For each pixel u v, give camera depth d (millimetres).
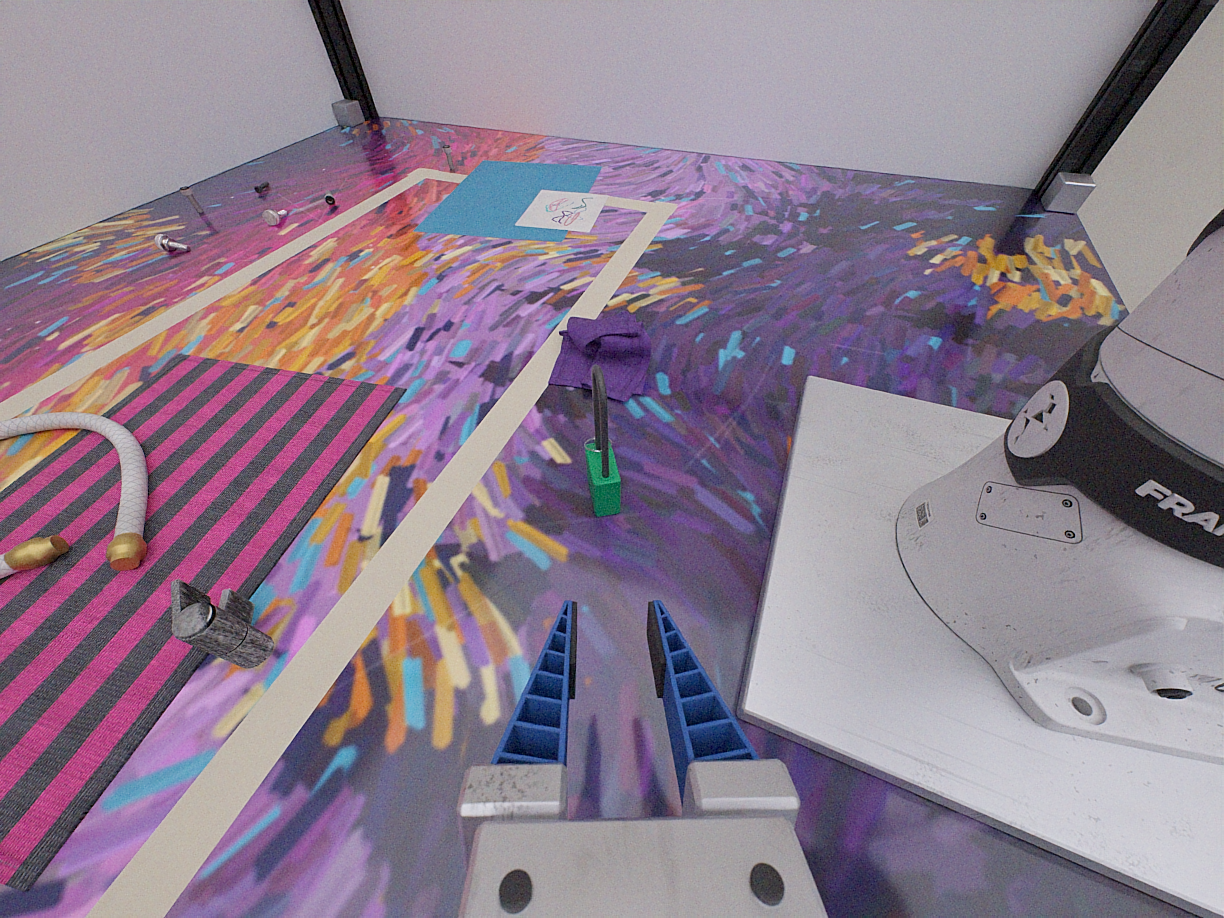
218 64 749
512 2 758
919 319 483
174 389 432
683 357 451
